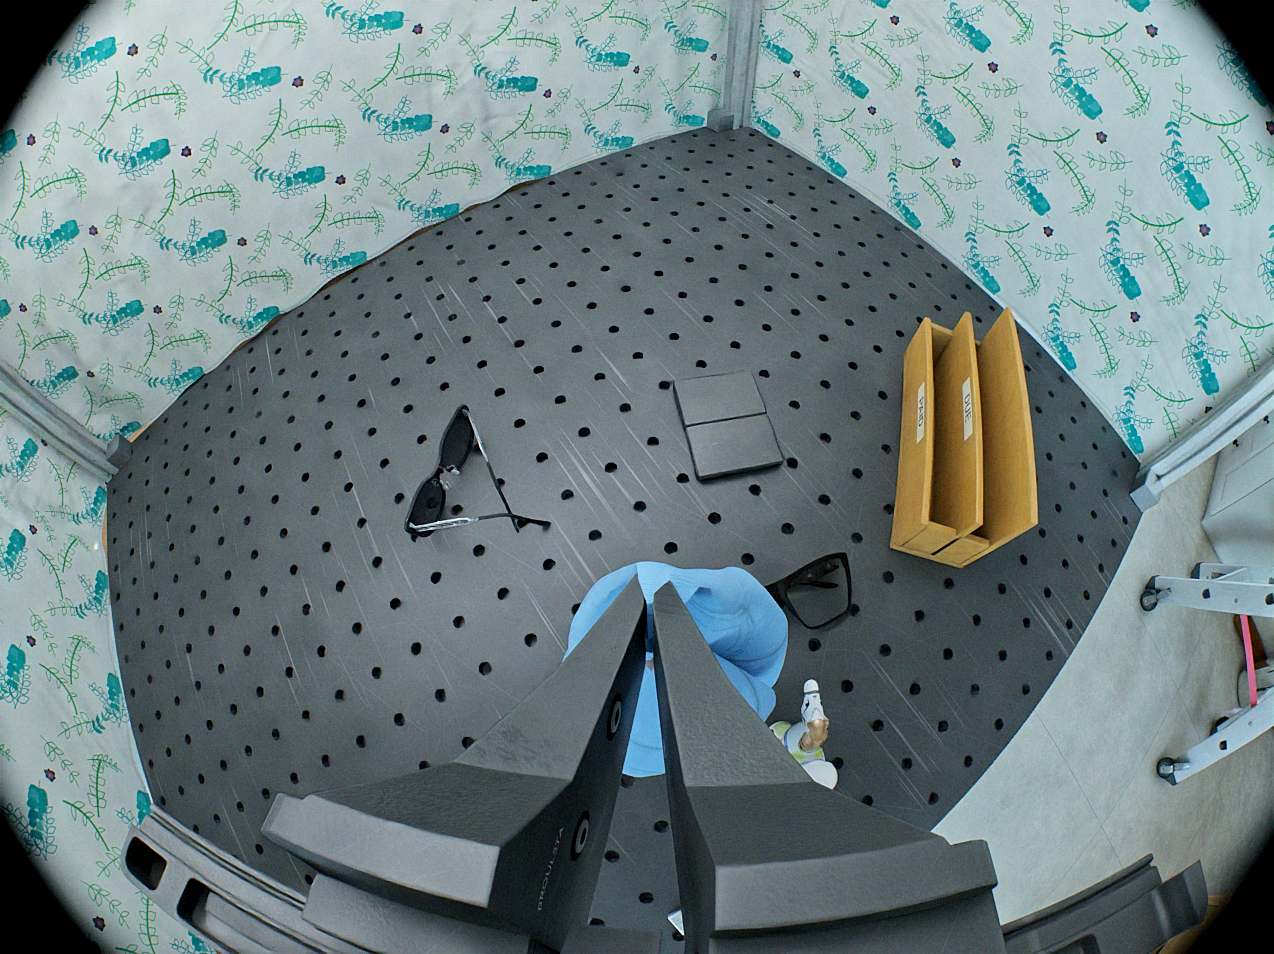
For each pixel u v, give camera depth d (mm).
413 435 516
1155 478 433
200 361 559
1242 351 270
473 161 639
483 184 682
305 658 405
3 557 232
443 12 416
